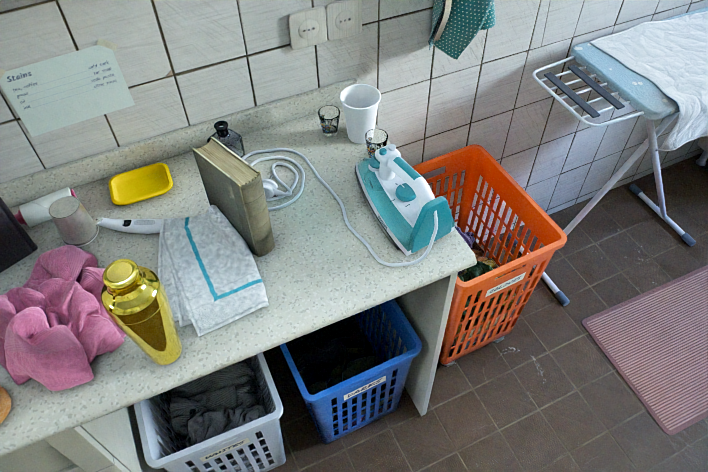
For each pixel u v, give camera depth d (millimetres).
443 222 1049
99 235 1121
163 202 1176
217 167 956
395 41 1326
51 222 1145
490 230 1776
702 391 1803
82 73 1054
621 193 2376
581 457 1684
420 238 1040
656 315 1989
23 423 876
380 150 1058
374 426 1757
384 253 1083
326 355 1766
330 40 1233
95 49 1033
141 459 1305
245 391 1656
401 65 1388
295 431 1749
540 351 1912
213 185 1021
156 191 1191
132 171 1211
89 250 1097
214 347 960
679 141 1462
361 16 1223
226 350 956
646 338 1931
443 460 1687
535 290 2071
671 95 1391
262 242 1052
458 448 1709
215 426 1536
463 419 1766
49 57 1007
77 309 945
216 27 1108
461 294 1424
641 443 1706
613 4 1559
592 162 2150
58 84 1048
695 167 2472
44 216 1121
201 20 1084
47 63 1012
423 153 1671
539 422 1756
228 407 1617
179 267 1048
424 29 1337
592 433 1730
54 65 1020
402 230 1107
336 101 1356
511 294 1586
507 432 1738
